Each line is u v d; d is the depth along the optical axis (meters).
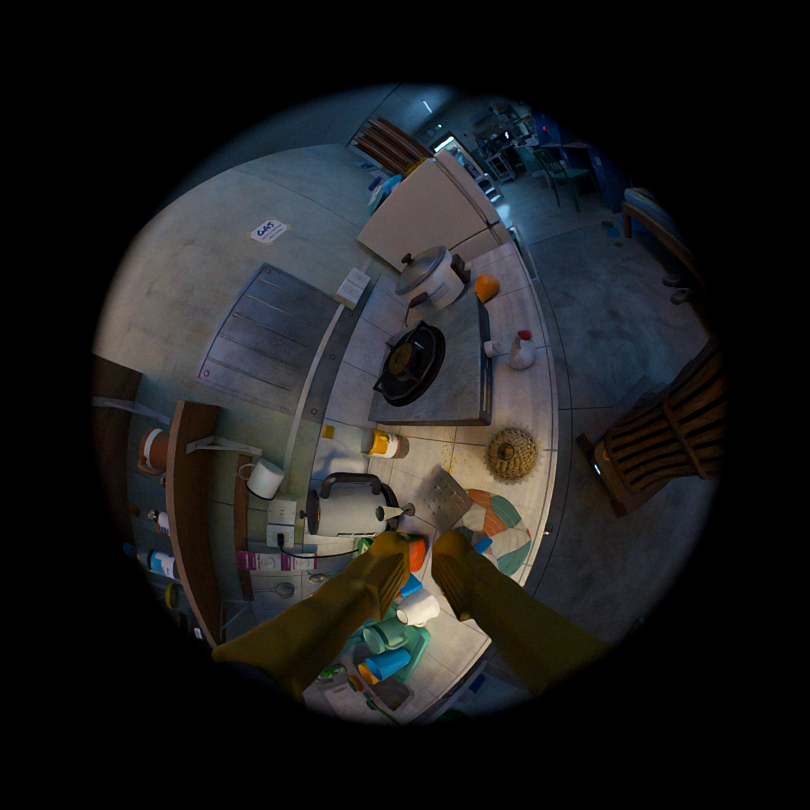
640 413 0.249
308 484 0.445
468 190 0.280
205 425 0.219
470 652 0.110
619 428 0.356
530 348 0.250
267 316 0.369
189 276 0.163
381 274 0.655
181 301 0.167
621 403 0.424
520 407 0.276
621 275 0.432
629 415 0.334
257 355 0.359
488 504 0.258
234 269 0.269
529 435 0.244
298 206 0.355
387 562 0.056
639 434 0.239
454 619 0.181
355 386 0.569
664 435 0.131
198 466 0.192
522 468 0.227
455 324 0.345
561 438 0.714
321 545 0.425
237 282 0.287
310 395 0.469
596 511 0.439
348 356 0.554
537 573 0.504
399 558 0.061
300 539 0.392
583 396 0.665
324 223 0.454
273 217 0.300
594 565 0.310
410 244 0.550
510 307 0.341
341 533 0.315
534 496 0.208
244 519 0.281
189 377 0.222
